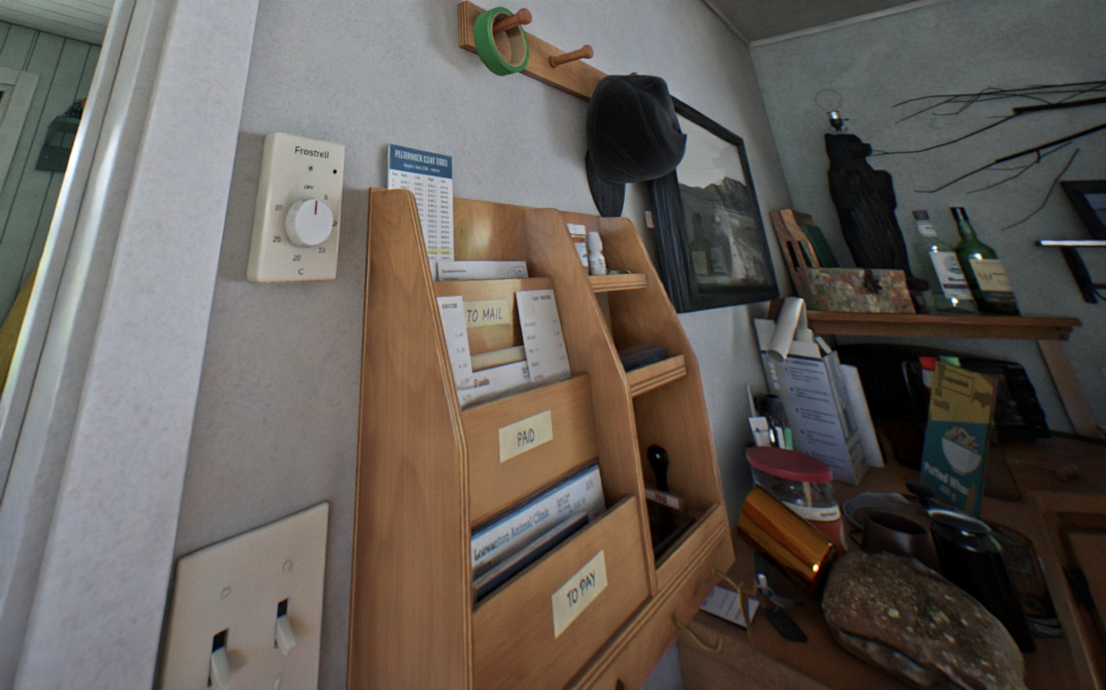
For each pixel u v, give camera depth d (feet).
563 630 1.183
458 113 2.026
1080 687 1.738
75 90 6.660
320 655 1.132
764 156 5.851
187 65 1.238
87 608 0.854
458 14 2.208
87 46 6.907
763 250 4.040
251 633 1.037
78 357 0.977
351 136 1.605
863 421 3.646
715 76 5.241
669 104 2.615
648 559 1.476
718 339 3.314
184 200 1.146
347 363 1.377
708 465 1.954
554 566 1.219
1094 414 4.282
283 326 1.279
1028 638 1.871
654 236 3.045
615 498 1.581
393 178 1.647
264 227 1.242
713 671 1.971
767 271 3.982
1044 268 4.680
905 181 5.529
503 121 2.237
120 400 0.964
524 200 2.184
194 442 1.074
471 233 1.853
